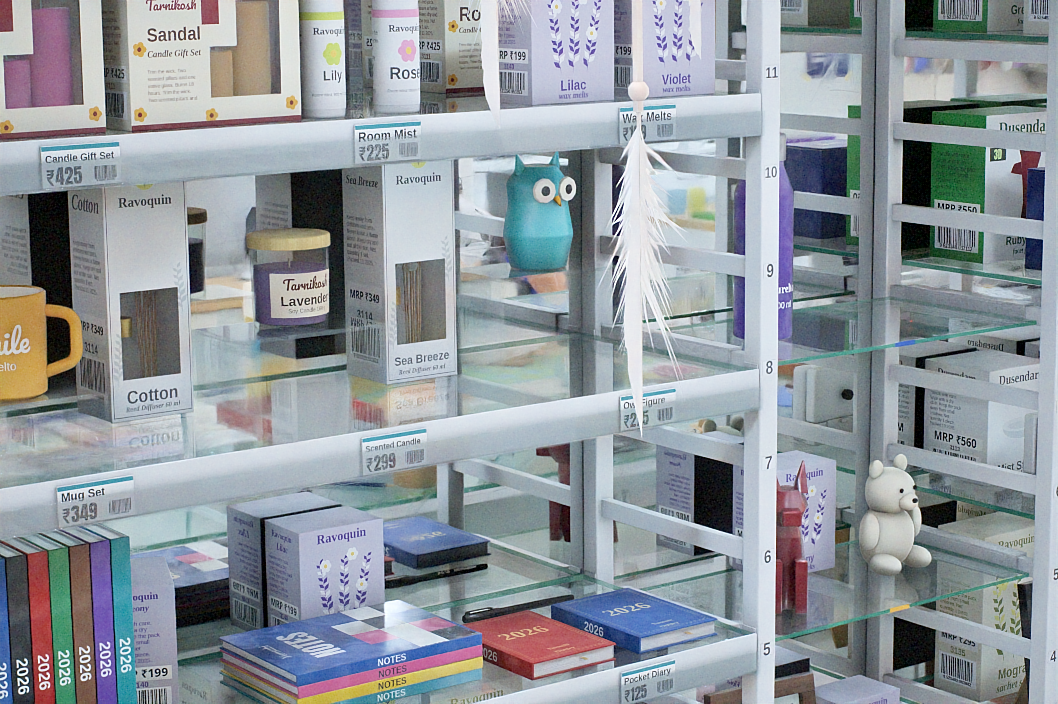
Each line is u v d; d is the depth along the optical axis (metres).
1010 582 2.896
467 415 2.131
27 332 2.003
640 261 0.907
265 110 1.983
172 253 2.122
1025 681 2.850
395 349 2.280
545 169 2.340
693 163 2.402
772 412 2.364
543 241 2.337
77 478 1.900
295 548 2.311
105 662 1.974
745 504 2.387
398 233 2.263
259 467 2.004
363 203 2.276
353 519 2.356
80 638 1.957
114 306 2.095
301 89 2.028
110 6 1.914
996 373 2.828
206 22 1.937
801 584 2.528
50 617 1.937
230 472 1.987
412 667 2.203
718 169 2.371
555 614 2.435
